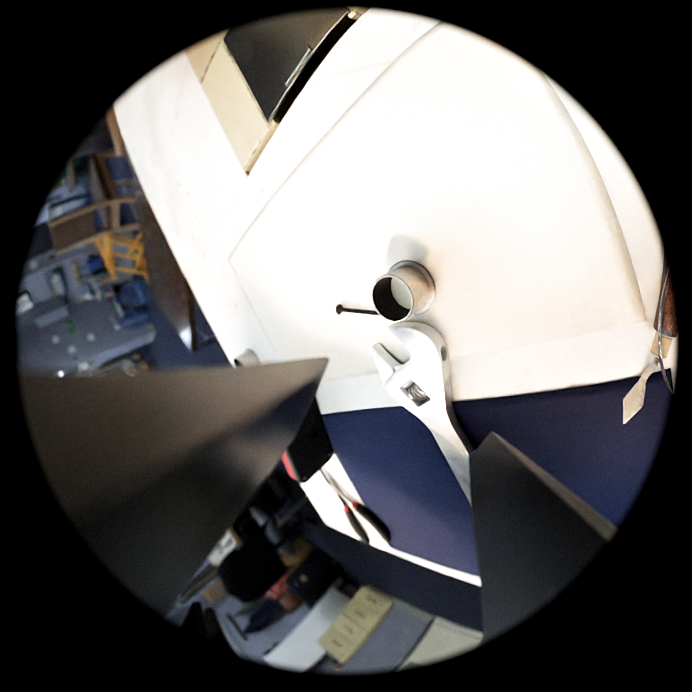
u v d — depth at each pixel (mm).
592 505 148
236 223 270
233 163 236
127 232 3208
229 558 1857
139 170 384
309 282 234
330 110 158
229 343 404
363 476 308
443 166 133
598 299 113
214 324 413
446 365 173
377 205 166
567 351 131
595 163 94
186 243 366
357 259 192
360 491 328
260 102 183
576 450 144
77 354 3691
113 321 3945
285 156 195
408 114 132
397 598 2565
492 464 62
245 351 374
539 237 119
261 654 2764
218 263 327
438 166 135
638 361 110
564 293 121
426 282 162
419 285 157
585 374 129
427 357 172
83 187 4697
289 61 155
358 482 321
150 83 275
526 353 145
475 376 171
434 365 171
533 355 143
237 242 282
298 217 211
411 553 314
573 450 145
